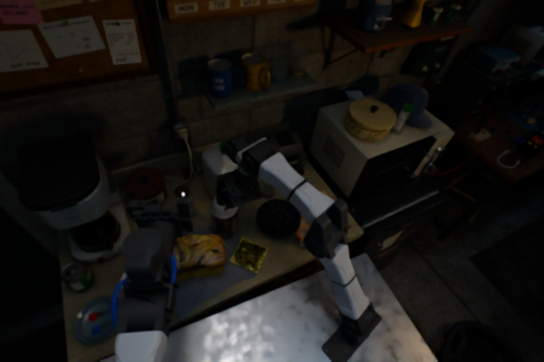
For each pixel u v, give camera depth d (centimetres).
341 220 65.4
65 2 68.9
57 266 145.2
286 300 89.6
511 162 166.9
